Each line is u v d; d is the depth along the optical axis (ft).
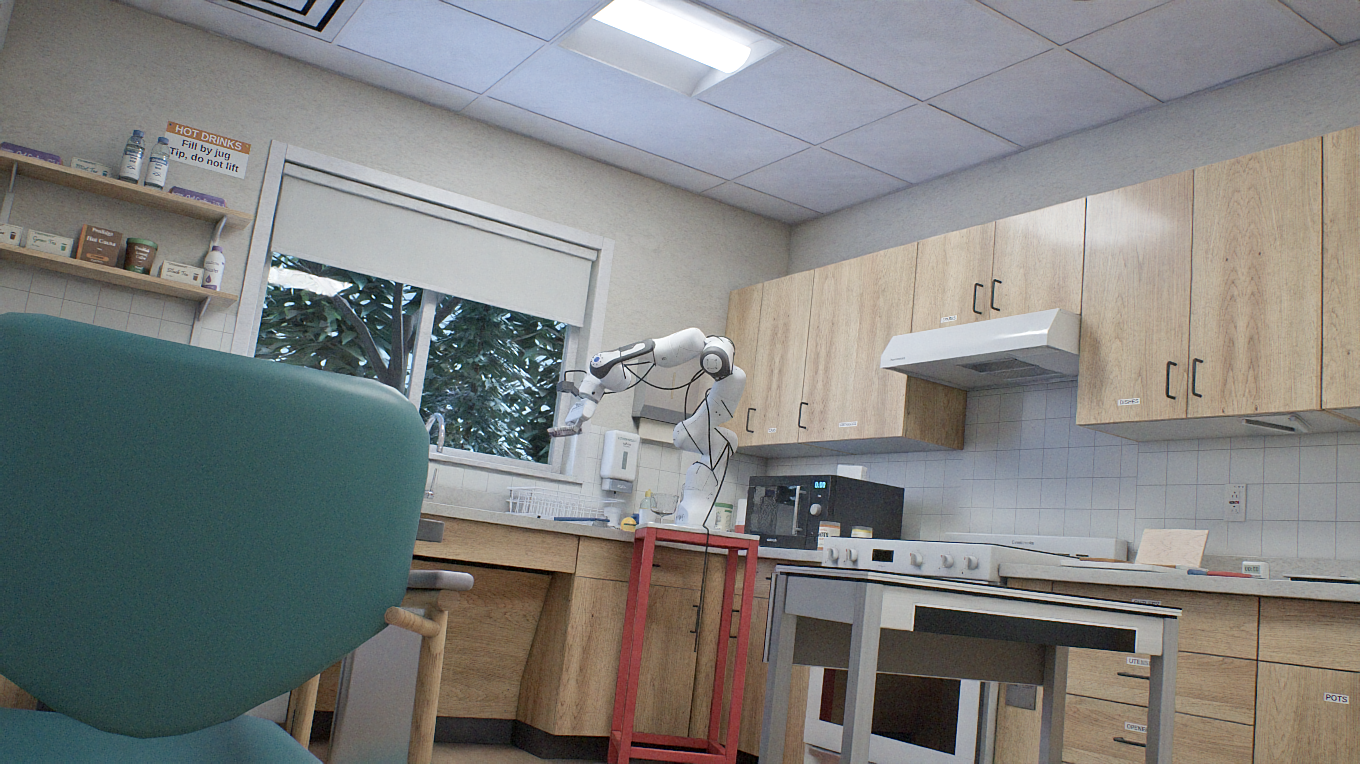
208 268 12.800
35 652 2.939
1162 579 8.962
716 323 17.065
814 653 8.150
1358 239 9.088
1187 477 11.186
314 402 3.262
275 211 13.910
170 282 12.229
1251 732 8.192
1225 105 11.637
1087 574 9.586
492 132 15.289
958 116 13.303
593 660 13.238
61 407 2.929
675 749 14.063
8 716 4.047
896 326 13.810
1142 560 10.980
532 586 13.595
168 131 12.977
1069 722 9.569
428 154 14.751
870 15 11.222
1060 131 13.353
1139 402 10.620
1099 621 7.543
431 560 14.292
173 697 3.113
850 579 7.149
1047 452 12.766
